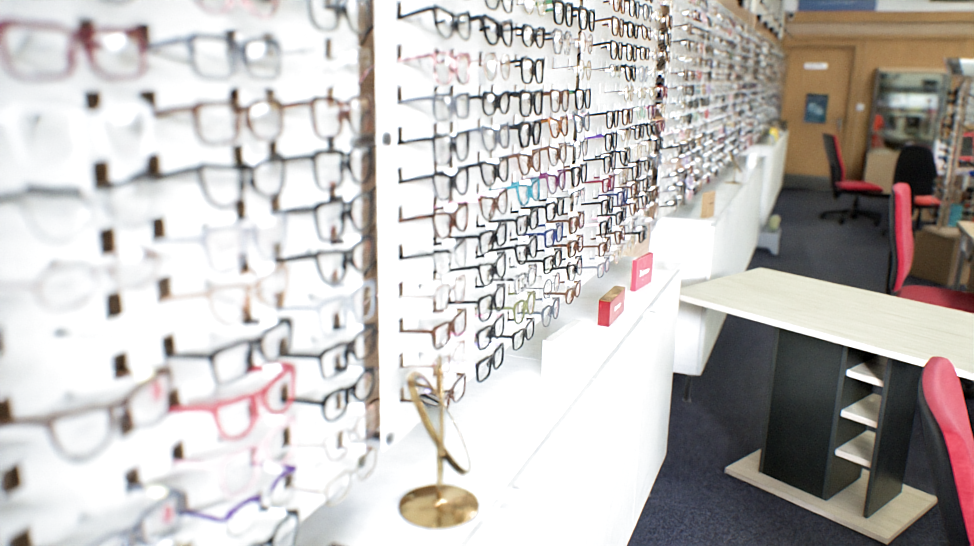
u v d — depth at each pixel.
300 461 1.054
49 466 0.691
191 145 0.804
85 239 0.699
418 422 1.380
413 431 1.480
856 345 2.638
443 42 1.301
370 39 1.315
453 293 1.457
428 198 1.316
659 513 2.966
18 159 0.631
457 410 1.577
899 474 3.040
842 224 9.033
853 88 11.395
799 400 3.048
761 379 4.313
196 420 0.858
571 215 2.033
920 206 7.866
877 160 11.091
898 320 2.884
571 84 1.982
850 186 8.945
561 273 2.093
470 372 1.578
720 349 4.776
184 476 0.851
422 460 1.371
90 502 0.737
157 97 0.759
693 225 3.755
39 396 0.674
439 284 1.395
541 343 1.980
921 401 1.511
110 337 0.737
